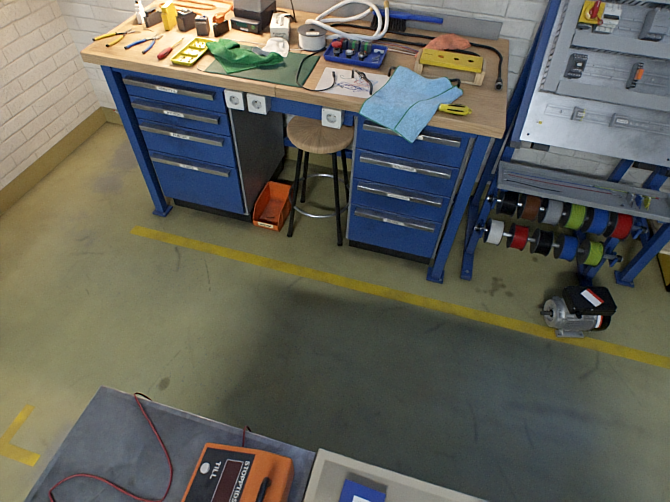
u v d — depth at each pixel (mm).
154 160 2049
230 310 1977
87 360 1799
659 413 1726
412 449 1609
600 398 1759
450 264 2193
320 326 1937
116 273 2093
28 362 1785
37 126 2415
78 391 1713
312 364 1818
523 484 1544
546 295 2086
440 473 1559
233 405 1696
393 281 2113
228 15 1921
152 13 1800
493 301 2054
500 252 2256
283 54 1691
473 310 2017
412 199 1783
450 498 797
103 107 2832
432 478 1547
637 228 1749
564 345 1912
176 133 1882
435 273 2094
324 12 1884
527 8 1767
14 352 1812
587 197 1648
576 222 1757
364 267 2164
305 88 1526
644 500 1522
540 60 1606
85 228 2277
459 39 1789
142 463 856
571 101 1609
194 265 2139
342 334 1914
